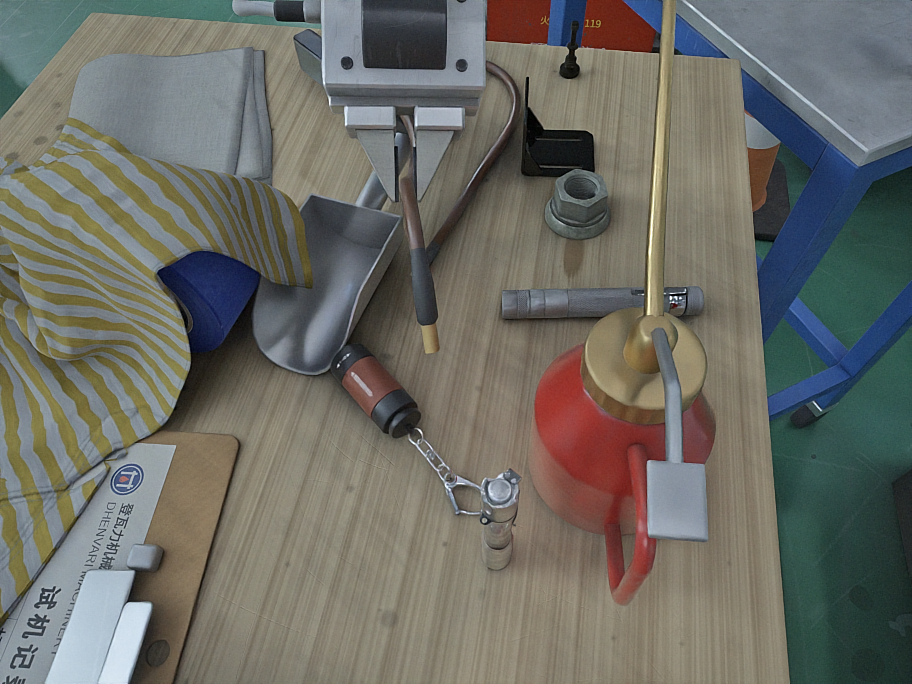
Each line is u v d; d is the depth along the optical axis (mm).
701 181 469
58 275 346
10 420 378
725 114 507
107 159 326
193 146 502
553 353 395
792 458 1211
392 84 323
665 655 303
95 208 309
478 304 417
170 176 330
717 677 297
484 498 253
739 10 597
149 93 536
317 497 351
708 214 451
